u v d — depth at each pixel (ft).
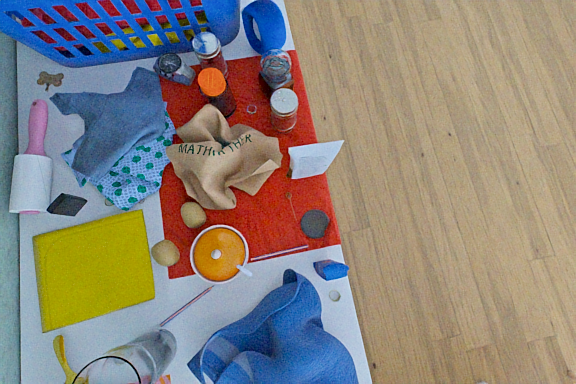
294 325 1.477
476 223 4.850
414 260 4.673
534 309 4.601
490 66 5.515
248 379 1.527
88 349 1.563
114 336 1.582
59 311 1.578
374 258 4.645
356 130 5.096
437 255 4.707
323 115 5.127
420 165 5.019
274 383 1.362
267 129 1.877
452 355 4.396
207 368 1.538
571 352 4.492
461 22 5.695
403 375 4.304
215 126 1.698
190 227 1.625
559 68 5.578
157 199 1.750
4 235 1.604
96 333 1.581
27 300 1.599
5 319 1.523
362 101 5.221
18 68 1.884
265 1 1.708
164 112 1.776
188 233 1.715
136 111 1.736
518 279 4.688
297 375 1.347
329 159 1.351
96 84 1.888
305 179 1.818
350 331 1.647
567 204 5.001
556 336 4.531
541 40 5.695
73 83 1.881
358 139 5.062
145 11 1.521
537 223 4.906
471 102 5.330
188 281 1.661
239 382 1.527
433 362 4.362
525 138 5.229
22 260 1.641
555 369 4.428
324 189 1.802
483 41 5.626
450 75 5.428
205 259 1.501
